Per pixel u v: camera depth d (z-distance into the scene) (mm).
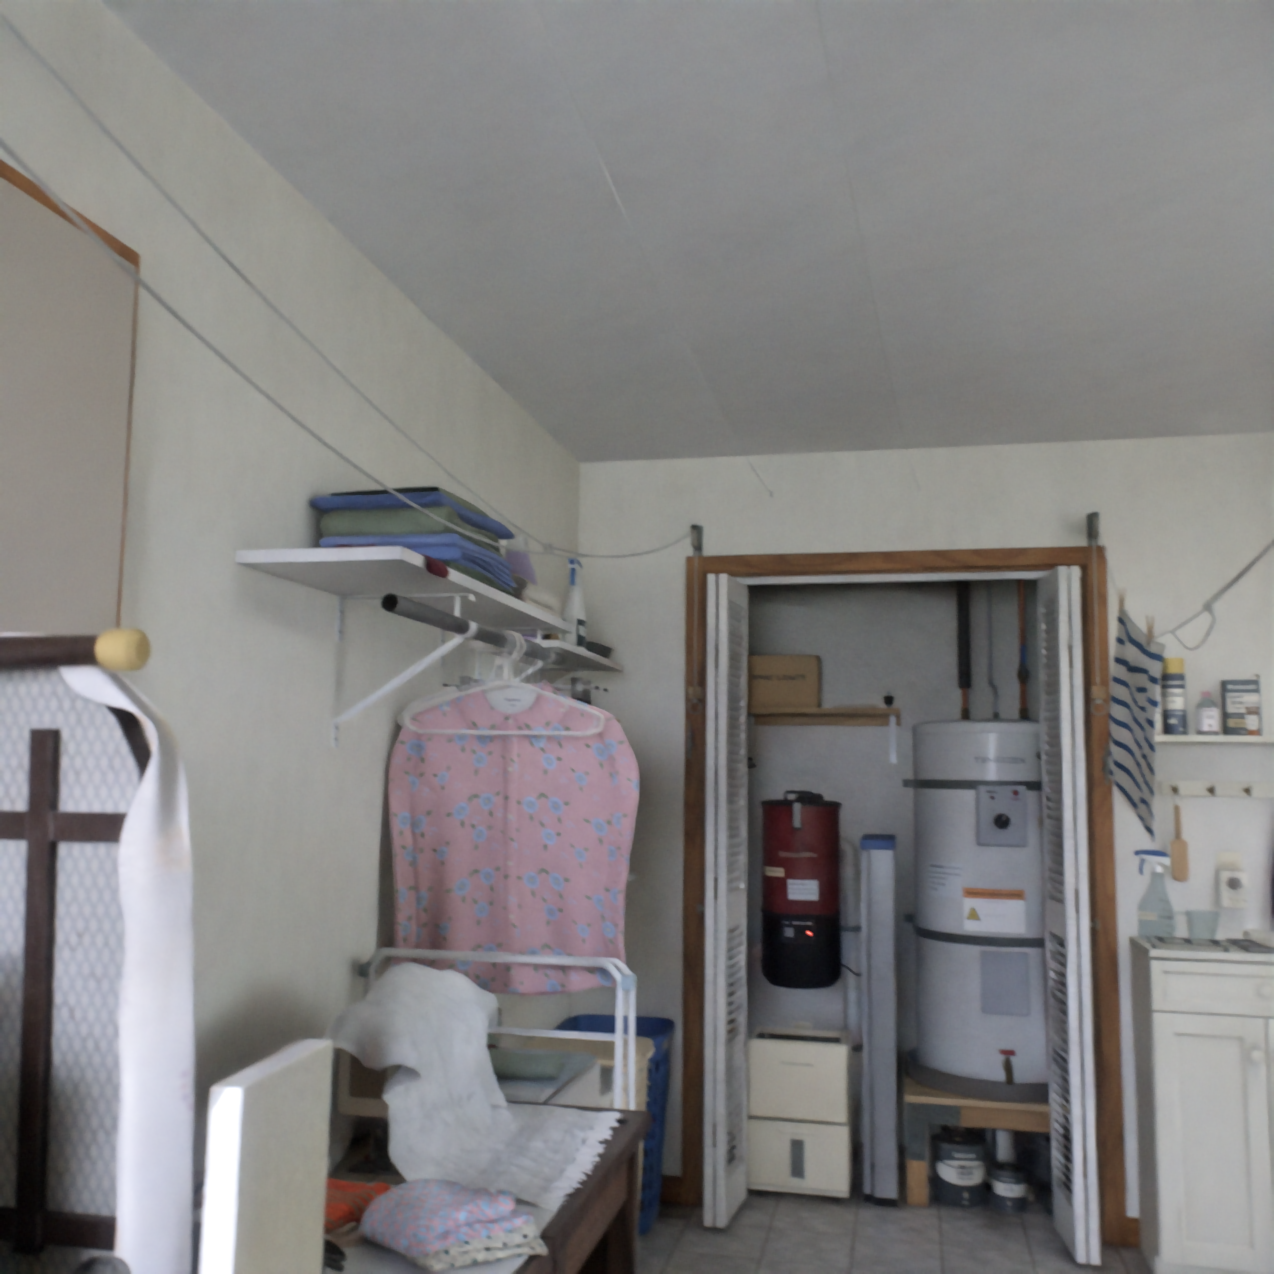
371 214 2434
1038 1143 4251
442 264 2667
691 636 4182
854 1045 4707
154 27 1838
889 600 4907
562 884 2657
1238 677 3815
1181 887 3787
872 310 2897
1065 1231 3670
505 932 2654
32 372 1576
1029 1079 4046
